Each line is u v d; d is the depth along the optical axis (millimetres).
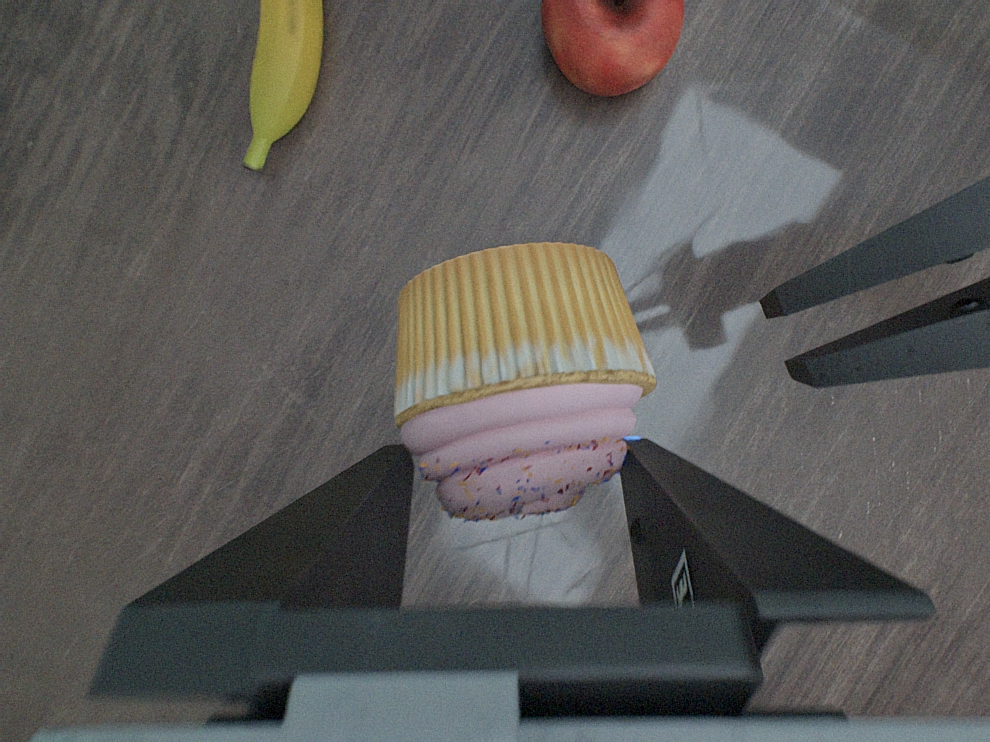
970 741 65
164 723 419
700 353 382
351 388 400
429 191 391
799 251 376
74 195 409
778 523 100
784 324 378
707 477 128
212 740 69
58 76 406
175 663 74
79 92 406
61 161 409
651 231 382
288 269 400
